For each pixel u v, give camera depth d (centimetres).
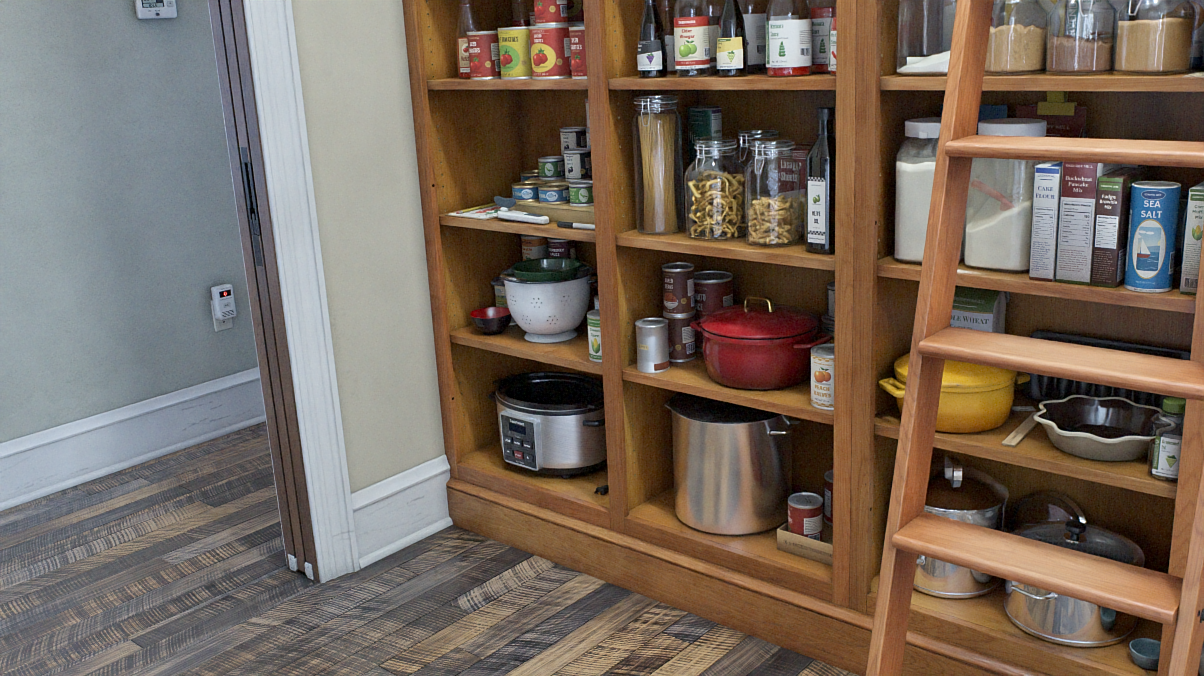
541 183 280.5
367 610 265.5
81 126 338.3
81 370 349.1
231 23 245.8
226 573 287.3
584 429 286.0
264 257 260.6
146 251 360.0
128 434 362.5
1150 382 134.2
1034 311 226.0
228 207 380.2
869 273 207.8
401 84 277.8
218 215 377.7
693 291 260.3
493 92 299.3
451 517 309.0
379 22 270.0
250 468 357.0
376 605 267.6
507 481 292.3
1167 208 175.4
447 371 297.7
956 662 213.3
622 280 255.5
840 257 211.0
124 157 349.9
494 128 301.4
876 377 219.6
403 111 279.5
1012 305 228.7
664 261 266.7
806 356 239.9
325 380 270.2
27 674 244.8
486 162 301.0
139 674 242.9
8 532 318.1
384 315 284.2
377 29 269.9
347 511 280.2
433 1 279.3
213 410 385.1
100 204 346.2
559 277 278.3
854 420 217.7
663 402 274.6
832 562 237.6
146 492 341.9
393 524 294.4
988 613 216.3
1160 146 136.6
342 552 282.4
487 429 315.9
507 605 264.6
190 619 265.2
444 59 284.7
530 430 286.6
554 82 250.7
